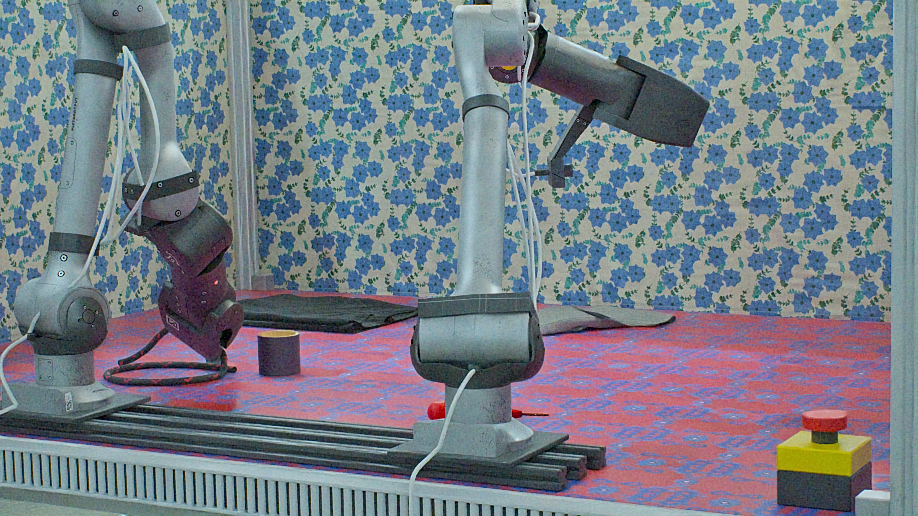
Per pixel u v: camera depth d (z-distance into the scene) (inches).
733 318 105.80
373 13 116.51
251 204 122.17
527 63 77.28
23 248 104.00
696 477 68.40
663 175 108.53
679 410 80.52
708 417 78.93
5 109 102.26
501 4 75.37
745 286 106.94
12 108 102.76
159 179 80.55
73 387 78.32
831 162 103.64
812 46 103.35
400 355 95.99
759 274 106.45
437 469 69.12
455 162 115.01
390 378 89.59
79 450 75.79
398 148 116.83
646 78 85.48
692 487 66.92
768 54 104.62
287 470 71.46
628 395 84.09
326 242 120.25
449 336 68.84
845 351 94.23
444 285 116.44
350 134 118.39
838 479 62.99
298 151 120.43
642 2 107.84
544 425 78.06
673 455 72.02
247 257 121.94
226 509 71.90
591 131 110.37
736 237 106.84
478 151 72.68
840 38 102.55
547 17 110.84
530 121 112.21
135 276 113.10
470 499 66.47
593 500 65.53
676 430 76.51
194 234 82.18
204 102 118.73
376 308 110.18
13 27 102.57
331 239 120.04
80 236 78.76
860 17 101.87
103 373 92.68
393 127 116.82
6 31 102.09
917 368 59.39
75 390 78.23
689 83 107.07
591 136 110.41
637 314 105.56
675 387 85.73
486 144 72.79
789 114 104.46
